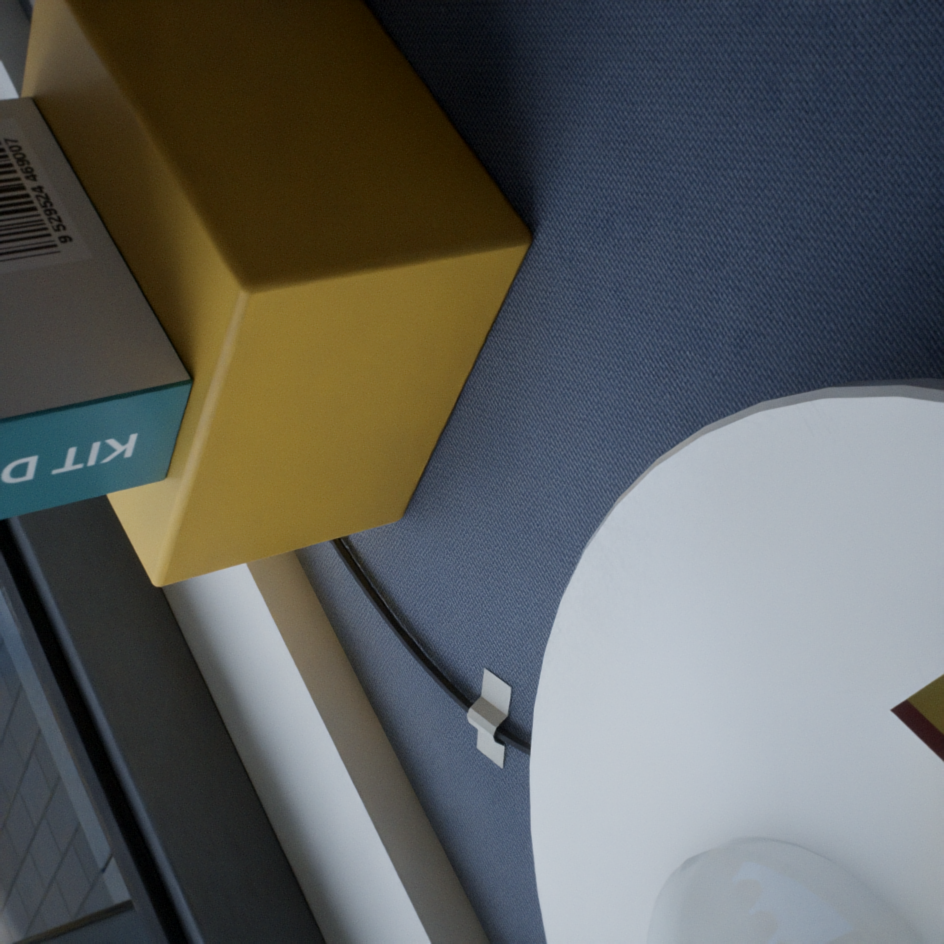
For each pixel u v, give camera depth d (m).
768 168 0.429
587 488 0.525
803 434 0.363
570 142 0.492
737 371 0.456
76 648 0.757
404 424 0.568
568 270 0.507
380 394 0.544
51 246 0.521
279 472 0.552
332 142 0.513
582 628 0.450
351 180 0.505
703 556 0.401
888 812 0.369
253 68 0.524
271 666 0.706
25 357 0.491
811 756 0.385
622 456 0.507
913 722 0.307
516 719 0.593
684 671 0.417
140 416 0.506
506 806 0.612
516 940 0.629
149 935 0.737
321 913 0.723
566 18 0.481
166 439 0.523
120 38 0.513
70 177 0.542
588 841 0.472
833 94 0.405
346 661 0.696
